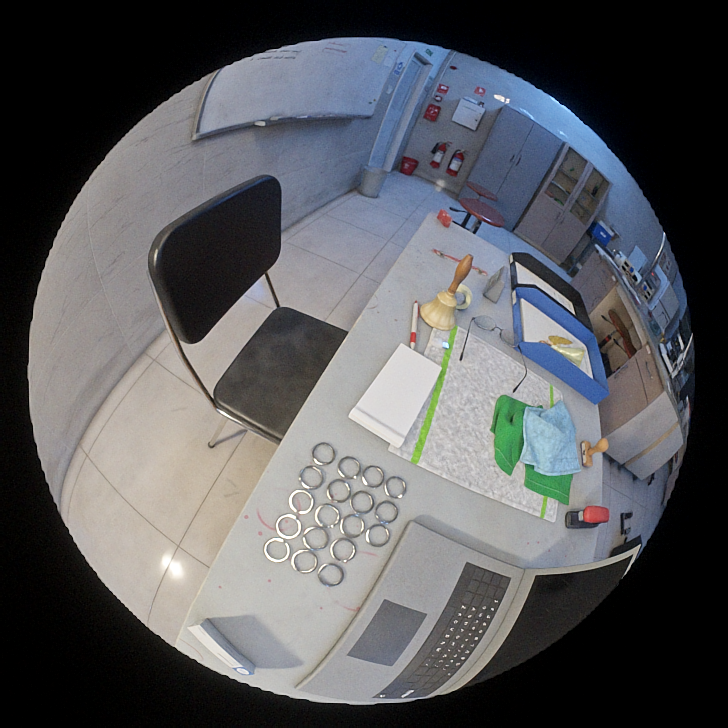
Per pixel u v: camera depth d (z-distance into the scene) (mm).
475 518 378
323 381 442
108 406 938
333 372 456
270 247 675
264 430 677
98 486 737
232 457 1030
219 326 1339
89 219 464
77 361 695
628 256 2839
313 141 1483
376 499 363
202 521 856
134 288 899
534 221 3154
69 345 622
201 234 421
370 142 2282
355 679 187
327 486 354
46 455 476
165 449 952
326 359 834
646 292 1829
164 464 919
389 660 217
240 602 239
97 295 700
